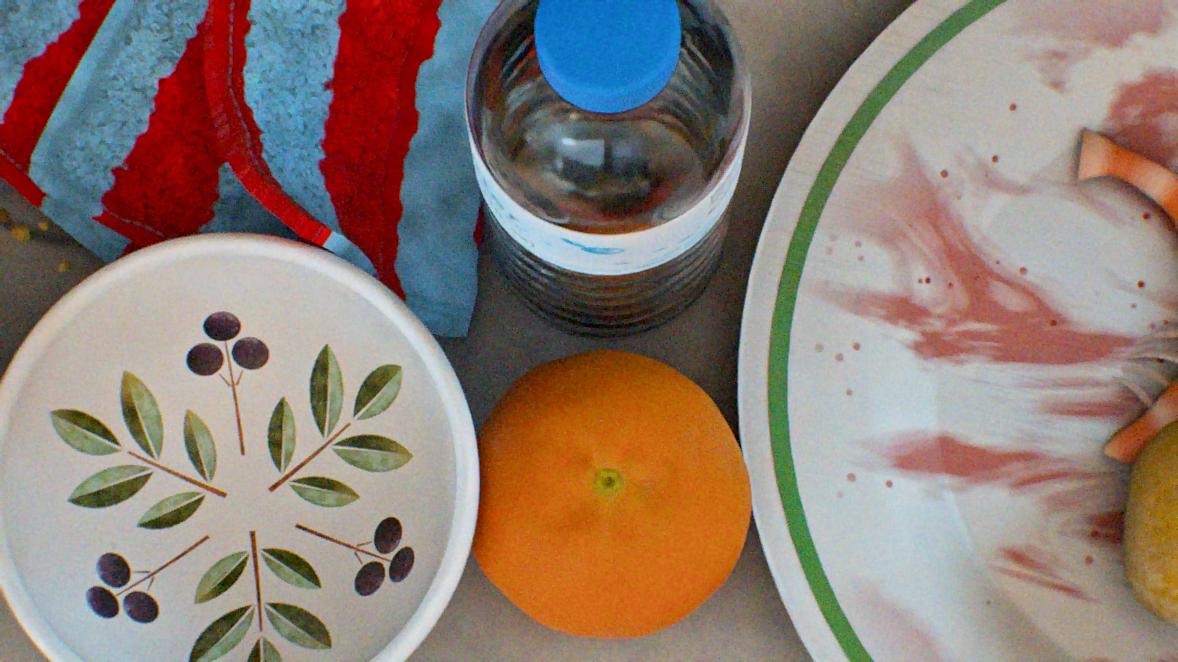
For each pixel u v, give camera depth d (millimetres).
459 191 716
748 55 738
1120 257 723
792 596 694
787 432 702
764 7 740
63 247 730
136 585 700
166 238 711
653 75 553
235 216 711
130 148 706
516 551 673
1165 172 720
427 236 716
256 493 712
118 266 673
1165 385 713
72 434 697
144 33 707
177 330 702
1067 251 723
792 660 712
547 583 671
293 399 711
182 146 707
